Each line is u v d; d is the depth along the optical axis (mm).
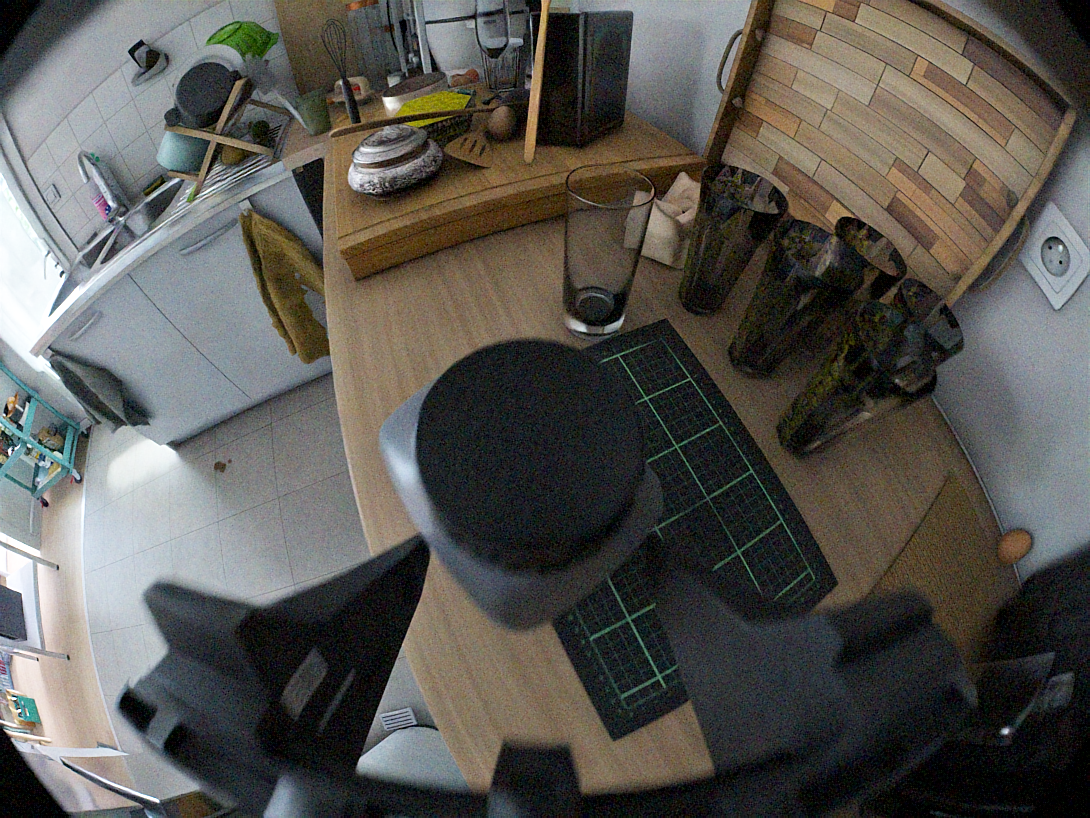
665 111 585
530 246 428
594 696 208
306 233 879
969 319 254
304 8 625
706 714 68
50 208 457
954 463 284
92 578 813
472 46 701
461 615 238
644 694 207
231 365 1068
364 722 64
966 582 210
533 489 65
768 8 272
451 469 67
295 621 50
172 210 643
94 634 667
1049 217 110
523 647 228
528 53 534
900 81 197
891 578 230
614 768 179
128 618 784
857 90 250
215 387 1093
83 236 668
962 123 158
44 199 407
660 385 331
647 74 568
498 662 222
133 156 645
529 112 392
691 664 79
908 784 90
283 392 1371
